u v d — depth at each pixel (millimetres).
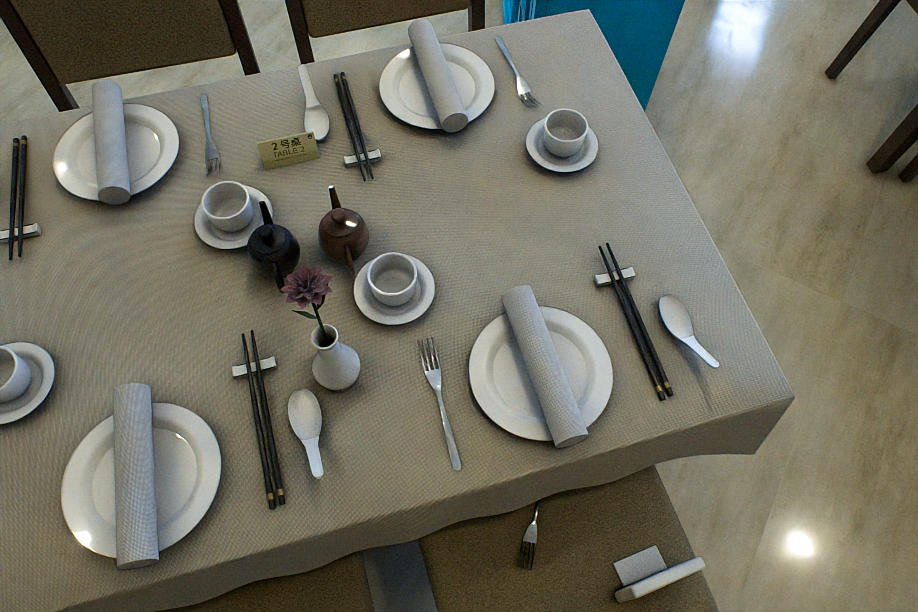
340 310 991
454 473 886
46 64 1389
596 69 1209
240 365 939
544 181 1098
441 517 958
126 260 1025
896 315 1838
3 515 857
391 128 1145
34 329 973
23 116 2125
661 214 1071
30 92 2170
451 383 941
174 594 895
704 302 1001
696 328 982
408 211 1069
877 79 2225
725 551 1562
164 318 982
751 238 1945
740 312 994
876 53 2278
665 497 1165
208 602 1083
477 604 1085
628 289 992
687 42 2294
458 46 1208
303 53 1519
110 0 1316
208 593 945
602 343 952
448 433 904
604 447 903
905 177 2022
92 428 909
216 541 846
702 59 2259
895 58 2268
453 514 967
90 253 1030
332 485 878
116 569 830
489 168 1109
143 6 1341
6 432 905
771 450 1669
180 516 843
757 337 977
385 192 1085
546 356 893
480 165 1111
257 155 1117
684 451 1037
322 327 827
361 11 1476
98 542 828
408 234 1050
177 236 1045
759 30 2322
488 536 1131
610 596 1092
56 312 985
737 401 933
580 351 955
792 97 2187
